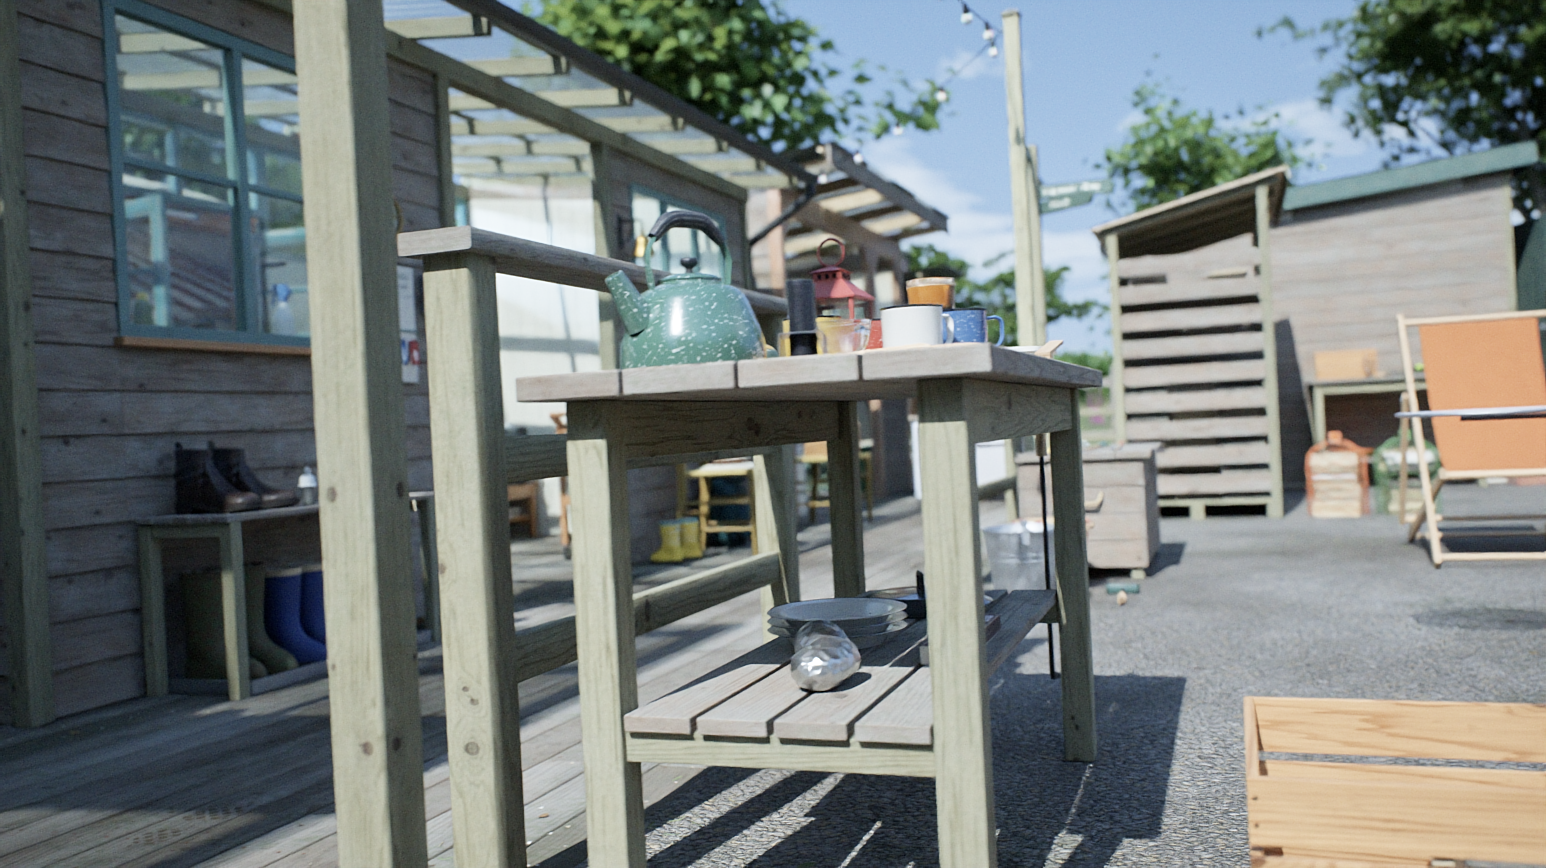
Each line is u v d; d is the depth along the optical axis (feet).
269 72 18.692
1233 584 14.989
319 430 4.576
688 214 5.209
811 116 116.370
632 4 99.641
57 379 10.744
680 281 5.112
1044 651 11.387
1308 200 30.506
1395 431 30.300
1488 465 16.035
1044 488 8.209
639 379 4.754
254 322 12.926
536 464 6.344
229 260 23.188
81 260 11.049
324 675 12.026
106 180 11.333
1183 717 8.714
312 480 12.245
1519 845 3.697
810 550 21.662
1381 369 30.379
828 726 4.690
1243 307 23.242
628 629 5.106
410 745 4.650
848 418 8.209
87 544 10.961
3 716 10.486
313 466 13.710
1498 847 3.716
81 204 11.048
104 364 11.213
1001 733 8.532
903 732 4.588
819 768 4.748
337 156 4.521
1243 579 15.370
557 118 18.920
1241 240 31.431
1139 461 15.777
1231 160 146.708
